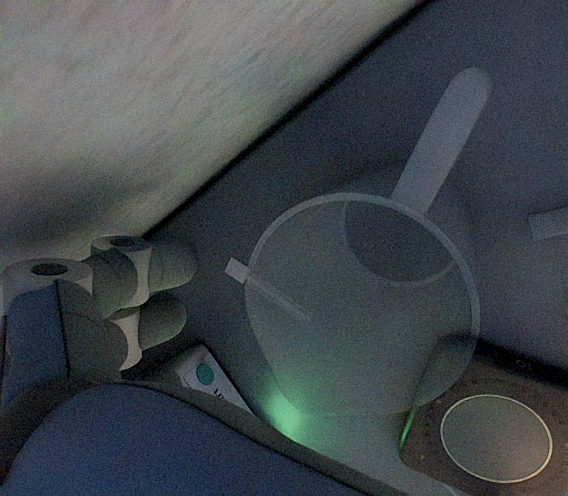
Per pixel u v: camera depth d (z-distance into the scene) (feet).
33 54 0.307
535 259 0.823
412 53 0.798
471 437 0.898
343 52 0.780
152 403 0.264
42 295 0.452
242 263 1.043
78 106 0.402
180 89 0.503
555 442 0.841
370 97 0.844
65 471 0.240
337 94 0.863
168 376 0.758
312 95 0.922
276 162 0.946
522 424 0.854
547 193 0.786
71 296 0.443
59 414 0.272
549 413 0.830
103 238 0.647
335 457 1.109
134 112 0.483
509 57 0.749
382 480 1.079
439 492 1.033
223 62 0.510
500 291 0.860
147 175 0.712
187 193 1.019
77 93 0.383
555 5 0.709
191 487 0.221
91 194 0.629
